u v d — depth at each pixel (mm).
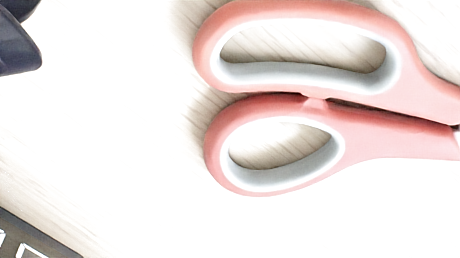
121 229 374
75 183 361
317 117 342
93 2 323
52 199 364
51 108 343
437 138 351
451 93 343
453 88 345
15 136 348
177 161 360
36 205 365
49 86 339
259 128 356
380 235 388
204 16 330
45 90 339
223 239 382
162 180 364
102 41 331
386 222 385
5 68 285
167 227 376
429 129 351
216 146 345
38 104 342
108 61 336
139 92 343
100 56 334
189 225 376
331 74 337
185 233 378
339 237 387
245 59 340
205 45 322
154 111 348
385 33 326
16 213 366
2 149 350
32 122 346
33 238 359
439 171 374
